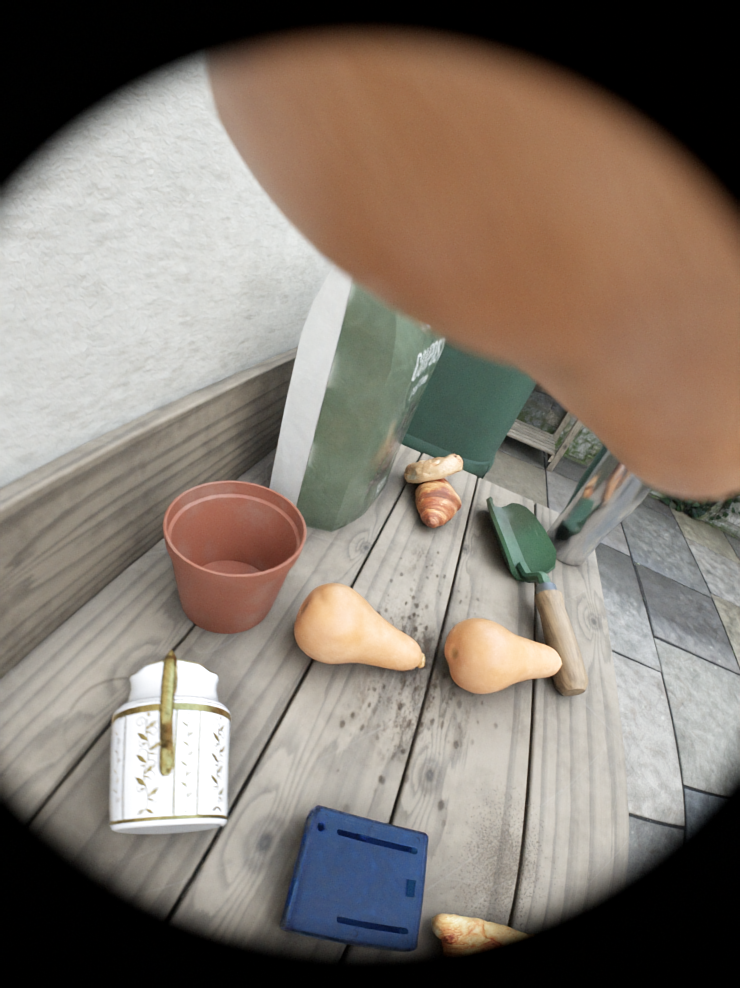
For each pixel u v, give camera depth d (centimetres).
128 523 34.4
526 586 51.4
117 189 21.8
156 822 18.6
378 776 29.4
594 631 48.2
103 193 21.1
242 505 37.8
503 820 28.8
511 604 48.1
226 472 48.0
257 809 25.5
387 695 34.9
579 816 30.1
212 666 32.5
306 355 38.7
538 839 28.1
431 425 82.0
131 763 20.4
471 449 82.0
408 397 43.1
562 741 35.4
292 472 45.3
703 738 140.7
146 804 19.0
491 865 26.0
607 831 29.4
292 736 30.0
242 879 22.0
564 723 37.0
